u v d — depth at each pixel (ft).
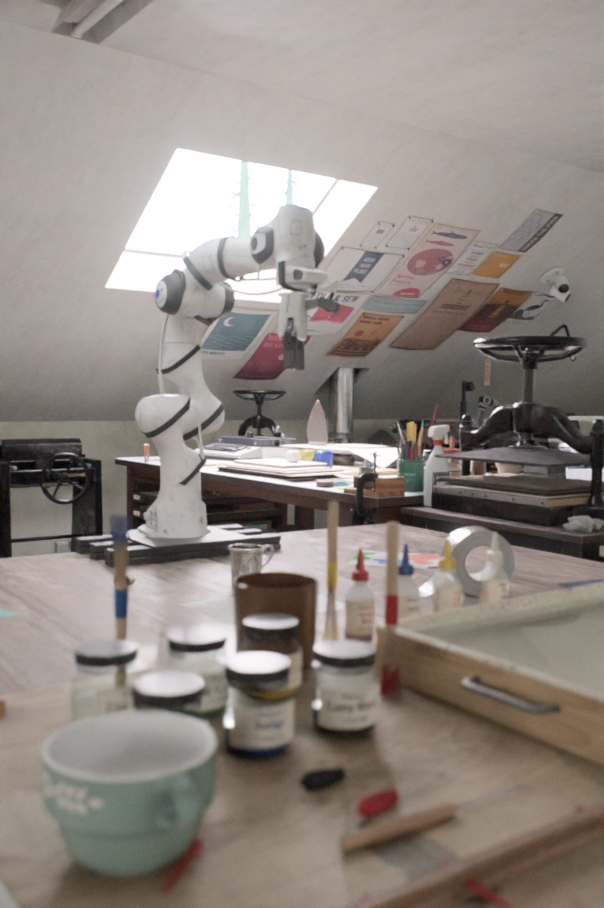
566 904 1.857
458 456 10.294
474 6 10.169
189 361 7.855
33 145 12.510
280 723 2.579
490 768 2.536
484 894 1.830
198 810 1.824
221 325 17.905
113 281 15.929
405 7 10.217
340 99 13.397
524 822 2.214
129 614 5.746
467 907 1.841
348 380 21.571
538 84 12.658
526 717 2.772
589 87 12.754
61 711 2.950
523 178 16.880
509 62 11.845
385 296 19.021
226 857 2.029
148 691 2.377
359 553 3.813
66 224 14.084
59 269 14.963
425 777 2.470
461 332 21.584
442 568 4.106
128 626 5.448
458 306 20.240
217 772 2.487
